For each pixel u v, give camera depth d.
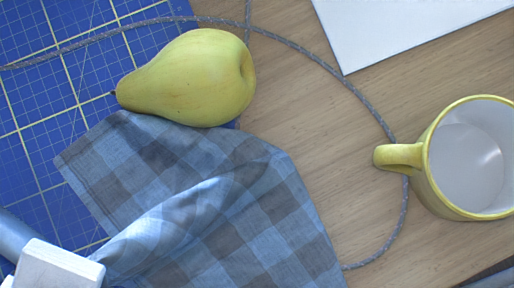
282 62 0.750
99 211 0.734
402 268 0.732
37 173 0.738
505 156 0.727
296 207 0.723
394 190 0.739
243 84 0.686
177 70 0.680
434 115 0.745
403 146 0.657
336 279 0.716
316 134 0.744
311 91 0.747
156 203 0.733
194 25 0.751
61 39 0.750
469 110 0.687
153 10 0.752
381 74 0.749
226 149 0.728
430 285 0.730
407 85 0.748
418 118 0.745
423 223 0.736
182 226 0.643
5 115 0.744
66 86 0.746
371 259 0.729
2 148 0.741
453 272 0.731
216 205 0.669
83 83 0.746
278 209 0.724
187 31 0.750
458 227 0.735
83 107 0.744
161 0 0.753
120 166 0.737
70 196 0.736
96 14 0.752
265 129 0.744
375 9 0.749
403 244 0.734
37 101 0.745
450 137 0.737
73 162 0.738
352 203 0.738
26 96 0.745
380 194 0.738
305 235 0.721
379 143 0.743
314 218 0.724
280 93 0.747
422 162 0.653
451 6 0.749
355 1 0.750
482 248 0.733
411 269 0.732
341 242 0.734
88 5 0.753
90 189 0.736
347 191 0.739
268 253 0.723
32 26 0.751
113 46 0.749
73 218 0.735
